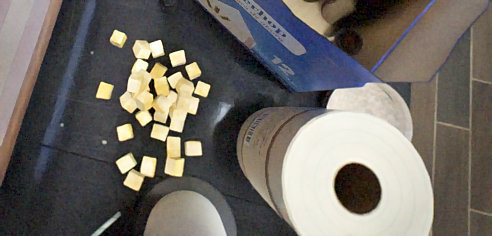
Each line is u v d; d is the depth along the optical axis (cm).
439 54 30.7
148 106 57.0
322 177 32.3
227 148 58.2
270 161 37.1
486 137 142.3
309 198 31.9
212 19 64.1
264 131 43.8
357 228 31.1
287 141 34.3
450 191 137.4
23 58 45.5
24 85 46.7
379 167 32.4
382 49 40.1
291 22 38.5
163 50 62.0
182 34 63.5
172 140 57.0
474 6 32.4
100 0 65.6
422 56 32.5
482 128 143.2
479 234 133.3
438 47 31.5
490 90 147.1
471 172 139.0
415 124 144.2
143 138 58.9
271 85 60.7
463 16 32.3
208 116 59.6
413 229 31.0
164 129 57.3
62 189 57.2
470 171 139.2
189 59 62.3
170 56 60.4
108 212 56.1
